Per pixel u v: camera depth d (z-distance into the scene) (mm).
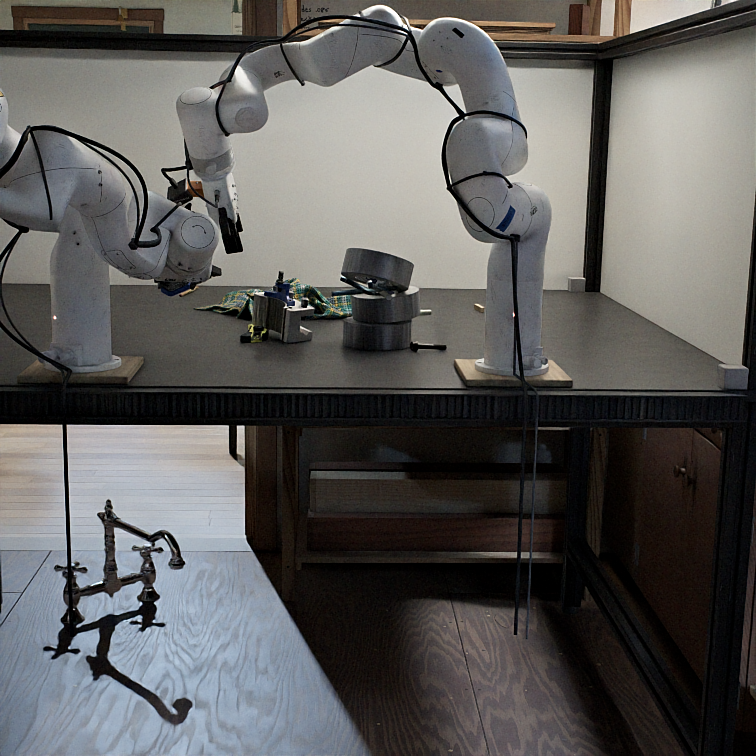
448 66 1959
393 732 2666
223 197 2109
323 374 2038
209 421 1948
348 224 3148
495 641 3153
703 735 2141
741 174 2126
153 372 2028
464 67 1950
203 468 4709
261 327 2376
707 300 2305
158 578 3550
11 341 2294
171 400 1900
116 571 3295
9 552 3744
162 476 4591
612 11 3504
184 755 2552
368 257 2225
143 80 3048
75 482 4494
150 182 3100
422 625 3247
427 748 2599
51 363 1896
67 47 2985
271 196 3123
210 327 2499
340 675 2940
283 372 2048
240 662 3001
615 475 3637
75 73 3036
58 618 3249
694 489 2839
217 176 2092
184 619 3258
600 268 3166
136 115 3065
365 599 3420
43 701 2780
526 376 1988
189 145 2059
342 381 1984
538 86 3102
